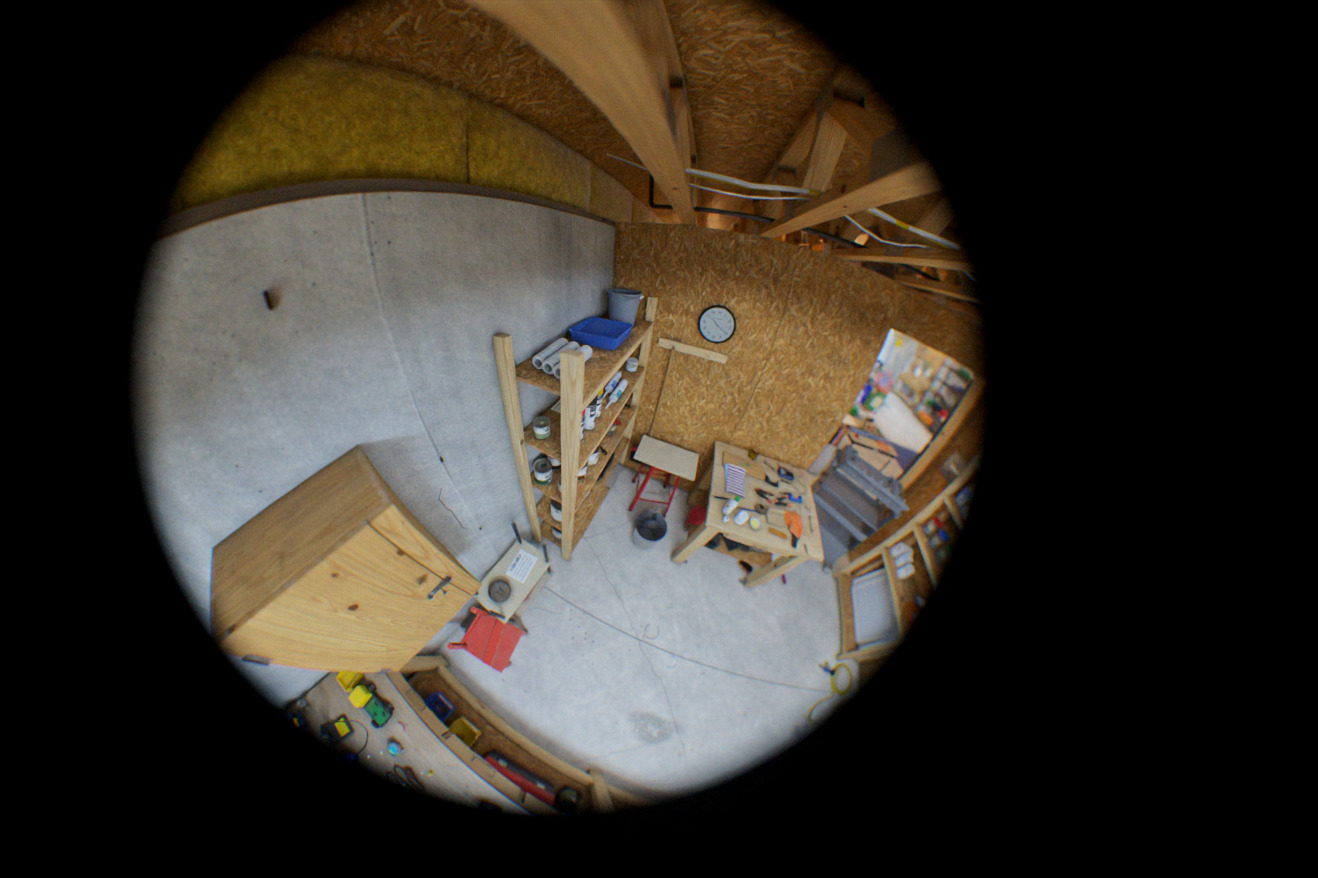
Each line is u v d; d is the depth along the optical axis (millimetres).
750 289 1098
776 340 1113
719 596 1138
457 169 512
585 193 1065
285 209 197
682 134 450
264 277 210
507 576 1161
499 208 635
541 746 406
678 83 301
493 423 934
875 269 580
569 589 1368
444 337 634
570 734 476
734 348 1311
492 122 501
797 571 1066
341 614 229
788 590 969
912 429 1790
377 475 445
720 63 200
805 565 1076
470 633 884
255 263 187
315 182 225
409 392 578
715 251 1126
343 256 335
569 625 1130
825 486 1078
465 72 299
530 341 998
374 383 482
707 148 660
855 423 1605
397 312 489
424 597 442
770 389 1247
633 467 2341
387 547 336
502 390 907
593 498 1577
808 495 1027
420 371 594
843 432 1518
